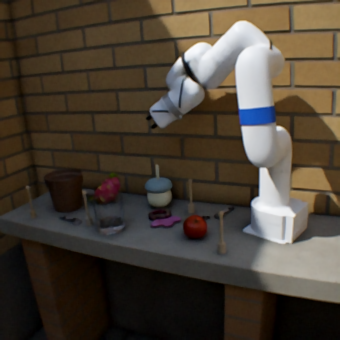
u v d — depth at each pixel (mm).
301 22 888
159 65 1110
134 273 1422
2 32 1286
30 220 1126
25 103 1414
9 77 1344
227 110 1055
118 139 1260
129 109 1202
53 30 1244
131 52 1135
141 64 1133
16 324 1442
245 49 762
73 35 1211
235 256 844
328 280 716
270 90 740
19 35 1321
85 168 1369
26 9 1269
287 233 875
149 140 1205
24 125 1436
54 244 1065
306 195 1023
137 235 986
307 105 948
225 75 903
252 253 850
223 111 1064
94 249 993
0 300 1362
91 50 1199
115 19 1123
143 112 1186
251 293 856
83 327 1392
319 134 956
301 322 1153
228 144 1085
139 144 1227
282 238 883
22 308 1473
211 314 1314
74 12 1183
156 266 910
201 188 1173
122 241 958
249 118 766
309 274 743
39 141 1437
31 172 1492
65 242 1039
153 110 1007
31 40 1301
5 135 1351
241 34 820
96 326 1476
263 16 927
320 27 871
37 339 1503
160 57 1097
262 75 732
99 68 1210
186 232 927
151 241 948
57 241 1054
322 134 952
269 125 755
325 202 1003
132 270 1422
